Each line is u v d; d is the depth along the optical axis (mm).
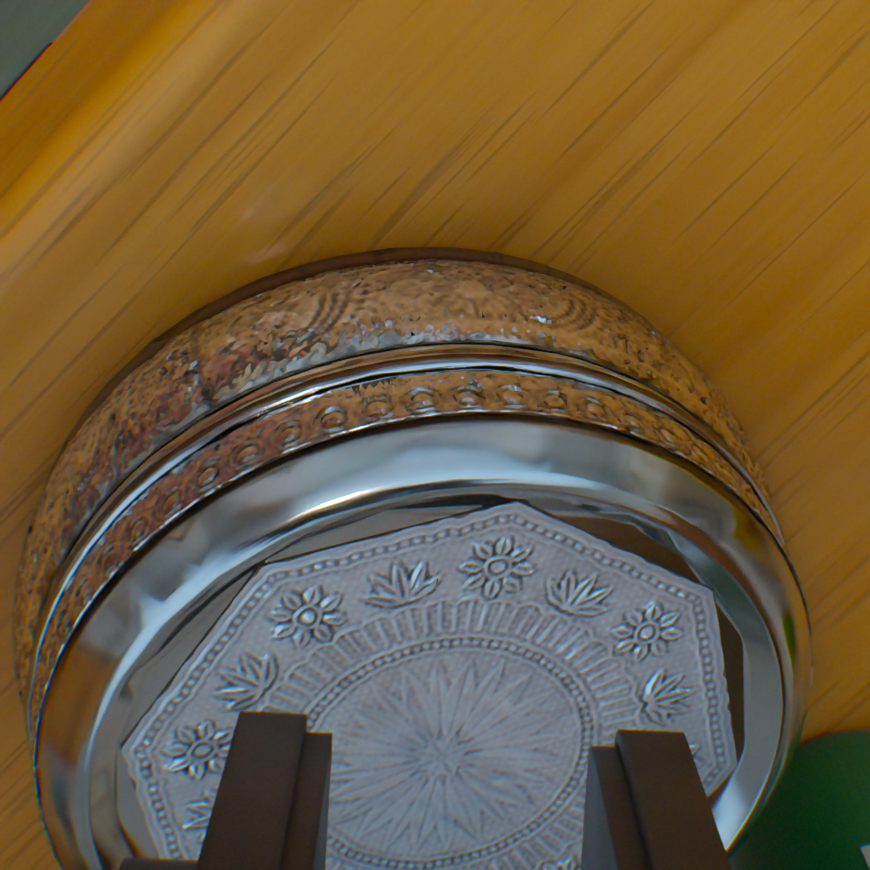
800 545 275
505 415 215
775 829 285
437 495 212
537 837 240
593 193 243
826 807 282
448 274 232
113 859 228
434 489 211
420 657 224
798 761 289
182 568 211
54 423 243
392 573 218
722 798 244
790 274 254
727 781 243
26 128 238
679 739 171
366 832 235
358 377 218
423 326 224
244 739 165
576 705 232
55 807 224
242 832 146
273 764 160
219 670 219
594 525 220
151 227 233
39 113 237
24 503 247
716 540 222
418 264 234
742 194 247
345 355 222
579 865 244
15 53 311
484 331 225
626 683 231
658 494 219
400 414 213
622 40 234
